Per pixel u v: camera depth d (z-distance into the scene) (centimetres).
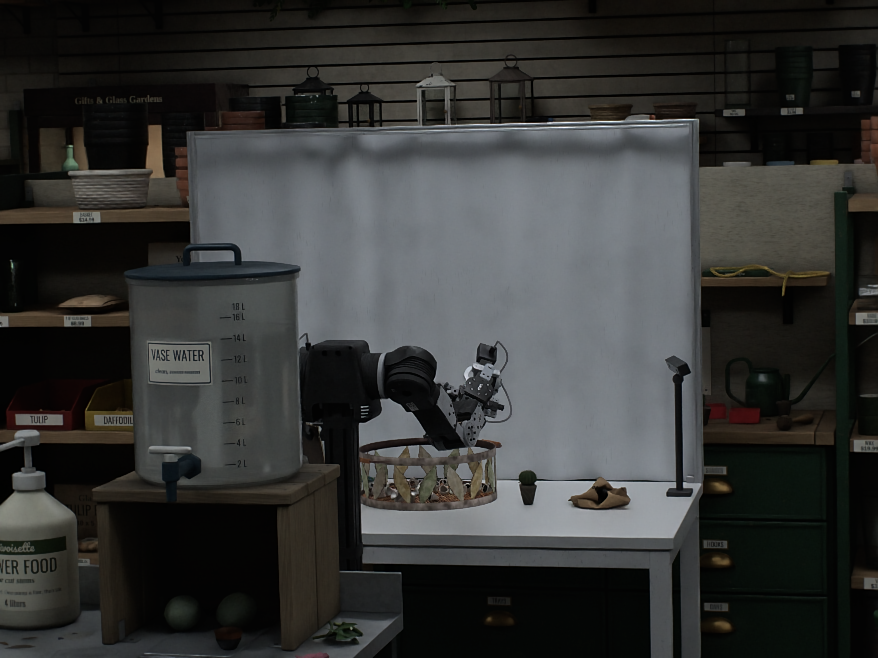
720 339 605.0
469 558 485.2
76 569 370.5
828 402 599.7
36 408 633.7
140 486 351.8
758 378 589.1
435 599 587.1
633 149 542.3
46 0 734.0
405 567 588.2
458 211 554.1
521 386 554.5
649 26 834.2
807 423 573.9
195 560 375.9
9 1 866.5
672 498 523.3
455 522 498.8
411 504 514.9
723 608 568.7
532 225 550.2
